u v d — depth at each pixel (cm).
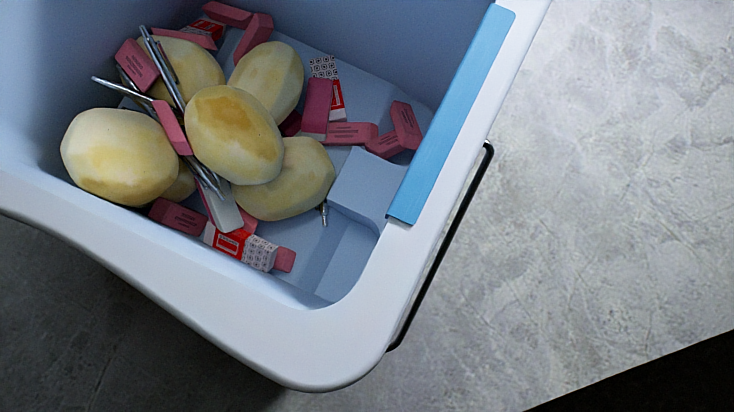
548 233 71.6
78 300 70.1
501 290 70.4
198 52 65.0
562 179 72.8
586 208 72.2
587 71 75.4
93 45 62.0
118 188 58.2
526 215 72.0
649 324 69.8
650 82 75.1
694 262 71.1
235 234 66.1
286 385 35.9
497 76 39.3
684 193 72.6
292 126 70.6
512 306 70.1
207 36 68.5
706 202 72.4
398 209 37.4
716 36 76.2
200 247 55.2
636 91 74.9
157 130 59.9
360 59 71.3
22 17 53.1
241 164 60.5
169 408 67.9
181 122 66.4
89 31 60.7
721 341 150.2
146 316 69.7
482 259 71.0
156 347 69.1
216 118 59.1
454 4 55.2
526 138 73.8
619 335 69.5
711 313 70.0
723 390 148.2
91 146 56.7
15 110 56.6
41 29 55.4
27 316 69.7
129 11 64.7
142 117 60.0
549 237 71.5
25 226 71.6
